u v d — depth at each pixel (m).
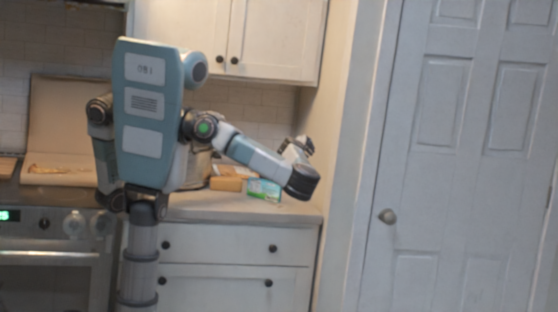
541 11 3.175
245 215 3.167
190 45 3.271
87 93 3.518
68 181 3.225
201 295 3.229
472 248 3.364
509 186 3.328
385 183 3.214
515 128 3.274
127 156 2.711
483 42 3.153
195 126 2.634
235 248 3.202
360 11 3.024
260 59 3.343
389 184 3.219
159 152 2.662
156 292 2.888
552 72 3.242
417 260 3.331
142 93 2.635
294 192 2.545
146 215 2.740
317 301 3.279
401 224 3.273
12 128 3.513
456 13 3.107
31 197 3.048
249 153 2.588
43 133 3.498
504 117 3.253
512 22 3.169
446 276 3.371
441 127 3.209
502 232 3.373
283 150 2.855
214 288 3.233
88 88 3.516
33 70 3.472
